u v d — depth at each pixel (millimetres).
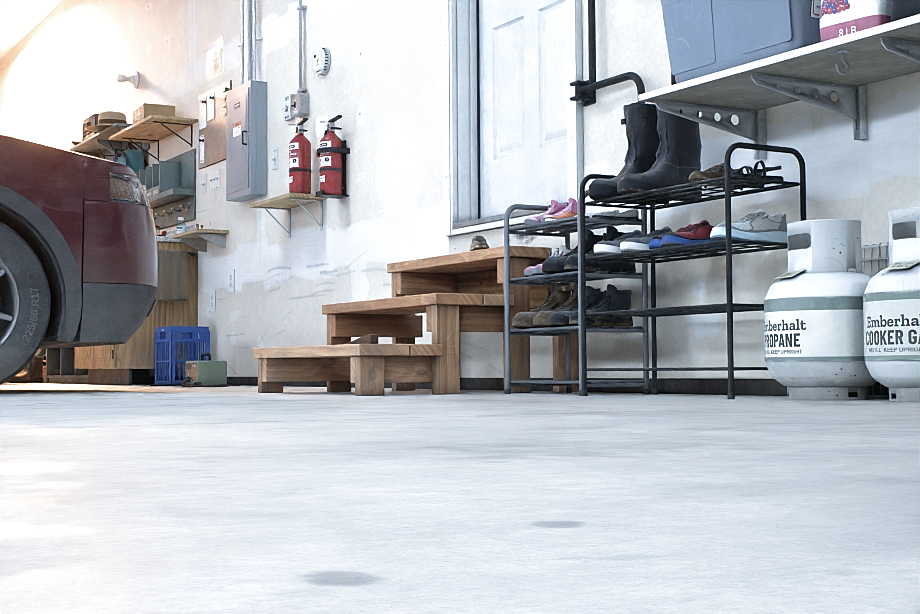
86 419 2381
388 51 6094
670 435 1684
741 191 3857
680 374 4300
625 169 4121
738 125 3940
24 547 652
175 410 2884
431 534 693
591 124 4740
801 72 3450
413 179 5868
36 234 5141
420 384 5771
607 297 4270
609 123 4649
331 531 709
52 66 11482
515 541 662
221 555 619
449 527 723
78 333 5263
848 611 467
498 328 4651
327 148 6378
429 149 5749
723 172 3796
